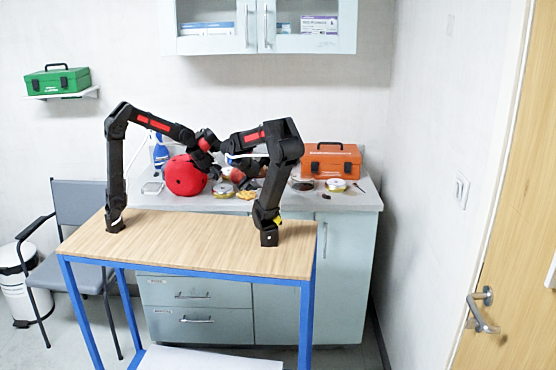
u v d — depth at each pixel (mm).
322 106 1976
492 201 922
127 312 1785
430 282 1373
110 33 1828
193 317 1929
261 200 1251
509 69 812
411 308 1580
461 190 1097
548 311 700
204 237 1365
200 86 1940
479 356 976
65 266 1308
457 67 1126
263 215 1254
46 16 1786
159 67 1901
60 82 1744
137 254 1268
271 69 1903
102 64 1892
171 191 1703
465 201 1088
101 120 2014
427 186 1420
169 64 1895
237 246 1314
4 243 2354
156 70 1907
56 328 2200
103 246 1308
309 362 1741
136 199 1691
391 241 1921
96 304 2413
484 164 982
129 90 1948
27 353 2008
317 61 1883
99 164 2119
